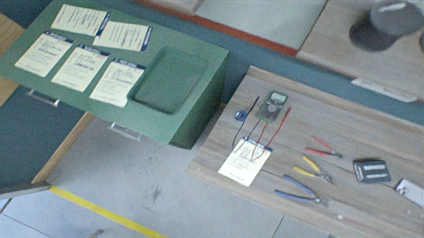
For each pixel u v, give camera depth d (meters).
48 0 0.999
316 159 0.892
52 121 1.433
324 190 0.864
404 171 0.878
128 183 1.681
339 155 0.884
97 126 1.787
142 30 0.879
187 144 1.279
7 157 1.271
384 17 0.360
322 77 0.789
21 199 1.660
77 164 1.717
